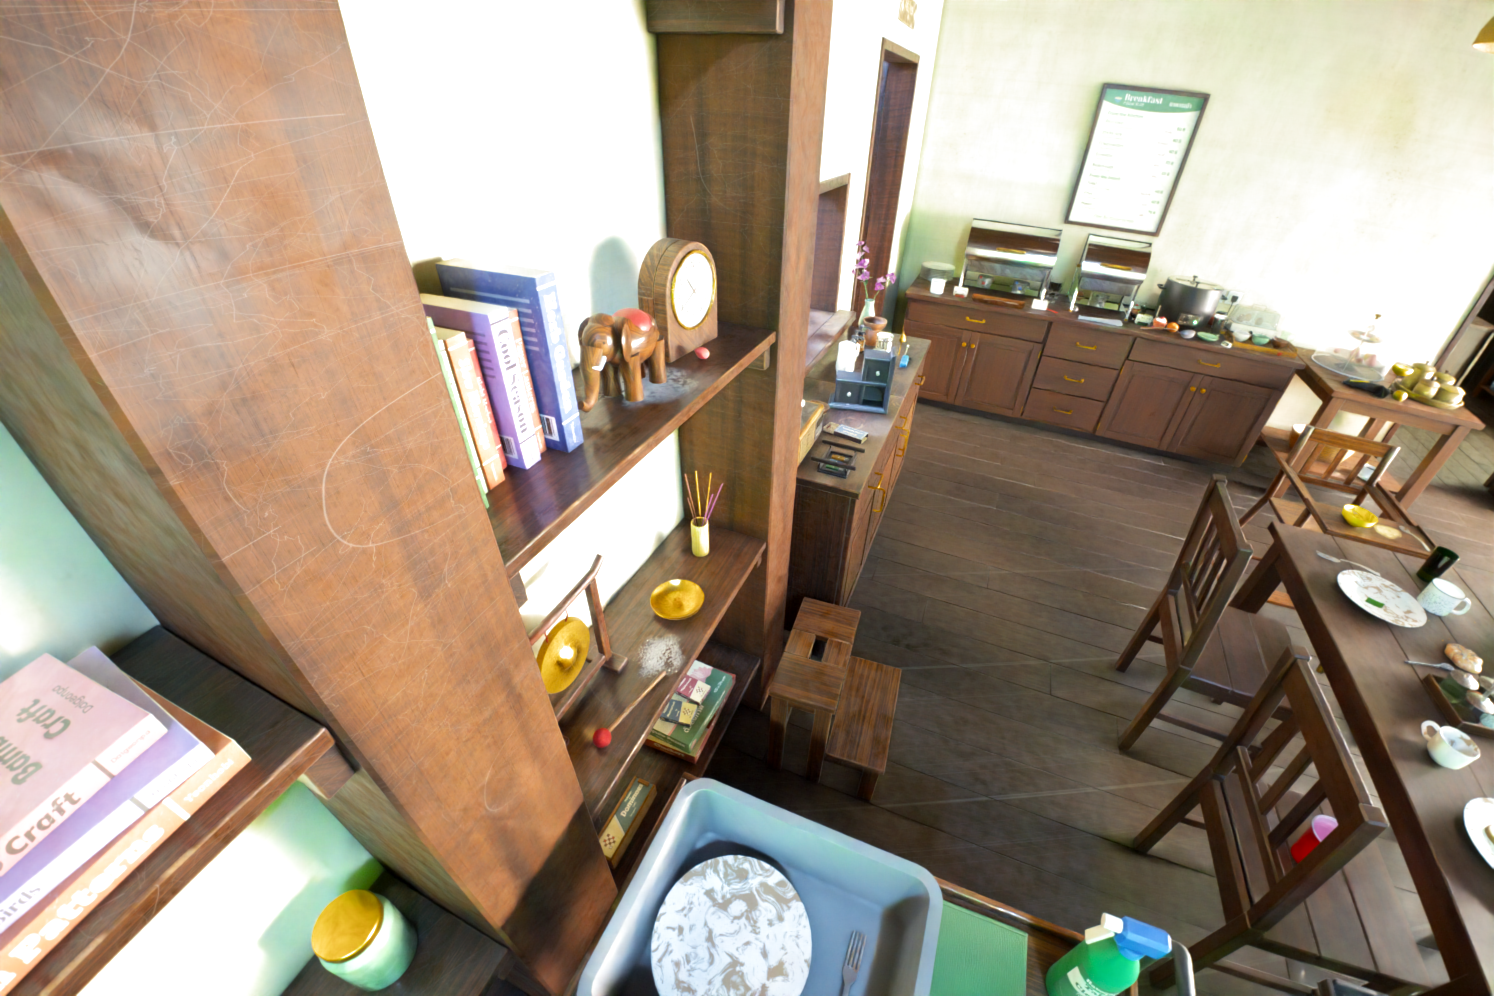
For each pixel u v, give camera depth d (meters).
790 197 1.073
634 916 0.783
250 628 0.380
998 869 1.670
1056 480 3.430
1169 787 1.886
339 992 0.747
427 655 0.520
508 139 0.763
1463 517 3.323
